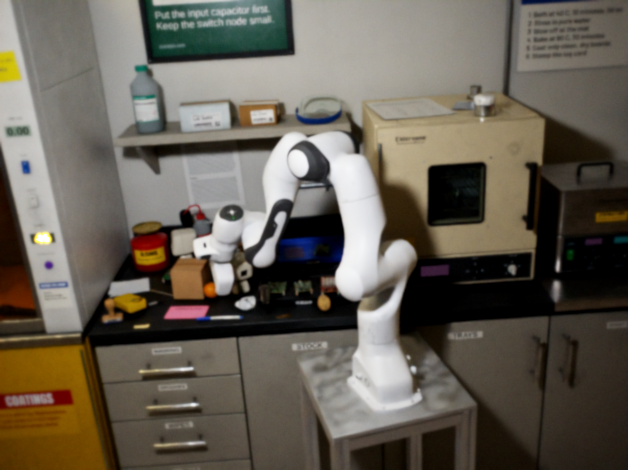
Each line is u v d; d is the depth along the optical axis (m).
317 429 2.145
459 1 2.281
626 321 2.038
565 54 2.355
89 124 2.162
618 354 2.083
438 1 2.278
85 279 2.027
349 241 1.608
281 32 2.292
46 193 1.809
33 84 1.731
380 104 2.202
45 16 1.845
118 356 2.015
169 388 2.064
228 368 2.046
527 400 2.135
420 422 1.624
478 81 2.386
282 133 2.161
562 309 1.985
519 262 2.053
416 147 1.903
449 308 1.977
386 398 1.649
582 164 2.139
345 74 2.359
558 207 2.056
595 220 2.061
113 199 2.372
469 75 2.377
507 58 2.336
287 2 2.250
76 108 2.048
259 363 2.044
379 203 1.600
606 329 2.047
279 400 2.098
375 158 1.964
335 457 1.585
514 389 2.117
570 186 2.056
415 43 2.328
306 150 1.574
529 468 2.240
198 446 2.152
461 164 1.923
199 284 2.105
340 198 1.603
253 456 2.176
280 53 2.311
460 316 1.981
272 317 1.988
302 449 2.173
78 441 2.102
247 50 2.311
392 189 1.947
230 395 2.084
